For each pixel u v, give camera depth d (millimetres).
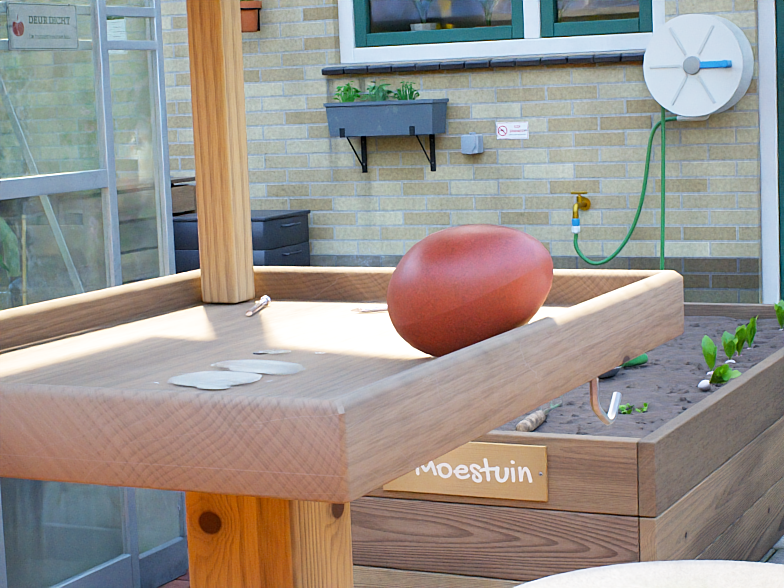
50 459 634
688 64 6373
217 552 812
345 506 839
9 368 808
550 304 956
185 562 4127
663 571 1743
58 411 630
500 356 700
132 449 617
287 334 883
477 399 680
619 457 3313
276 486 592
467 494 3455
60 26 3660
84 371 790
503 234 756
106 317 944
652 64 6450
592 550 3361
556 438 3366
